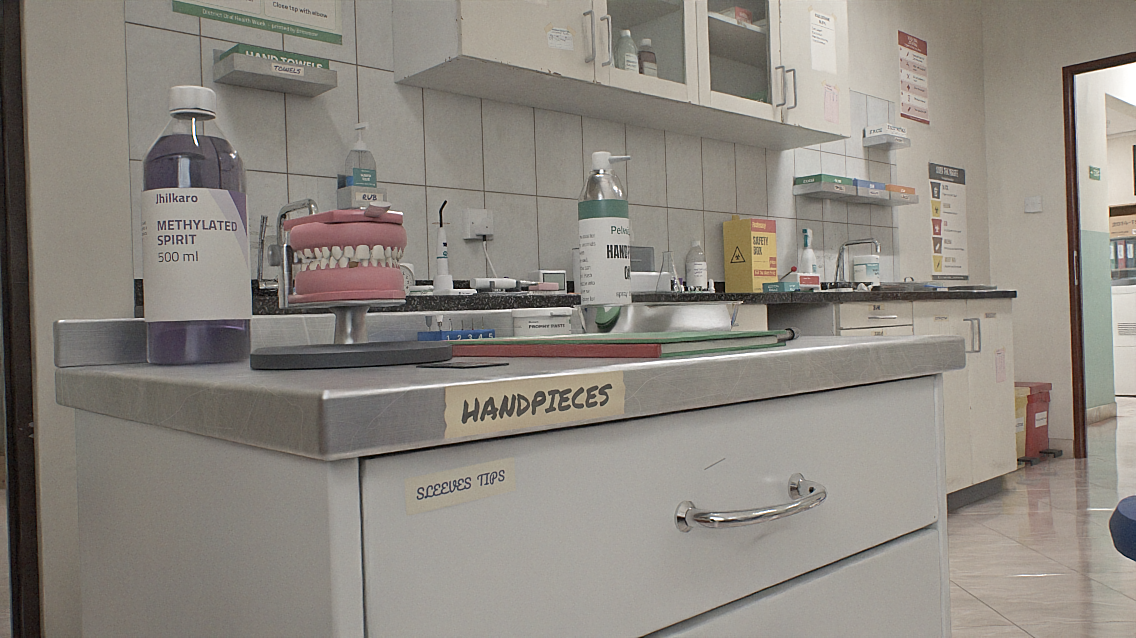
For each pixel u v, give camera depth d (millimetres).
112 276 1906
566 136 2794
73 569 1843
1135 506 1328
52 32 1839
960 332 3492
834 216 3842
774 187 3546
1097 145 6166
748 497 539
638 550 473
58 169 1841
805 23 3159
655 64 2732
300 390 353
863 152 4018
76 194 1862
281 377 428
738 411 534
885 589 647
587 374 429
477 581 402
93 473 615
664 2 2716
